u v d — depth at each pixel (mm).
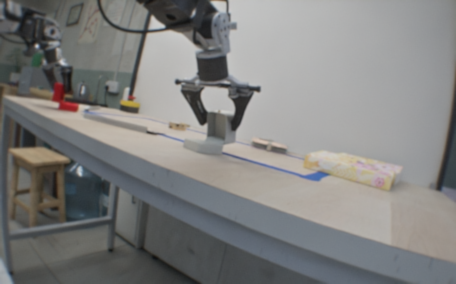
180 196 333
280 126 981
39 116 580
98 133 490
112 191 1403
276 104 990
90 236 1529
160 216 1403
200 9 398
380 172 551
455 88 658
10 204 1341
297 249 267
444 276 181
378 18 799
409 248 207
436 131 708
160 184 350
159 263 1461
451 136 669
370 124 821
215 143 571
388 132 791
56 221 1560
